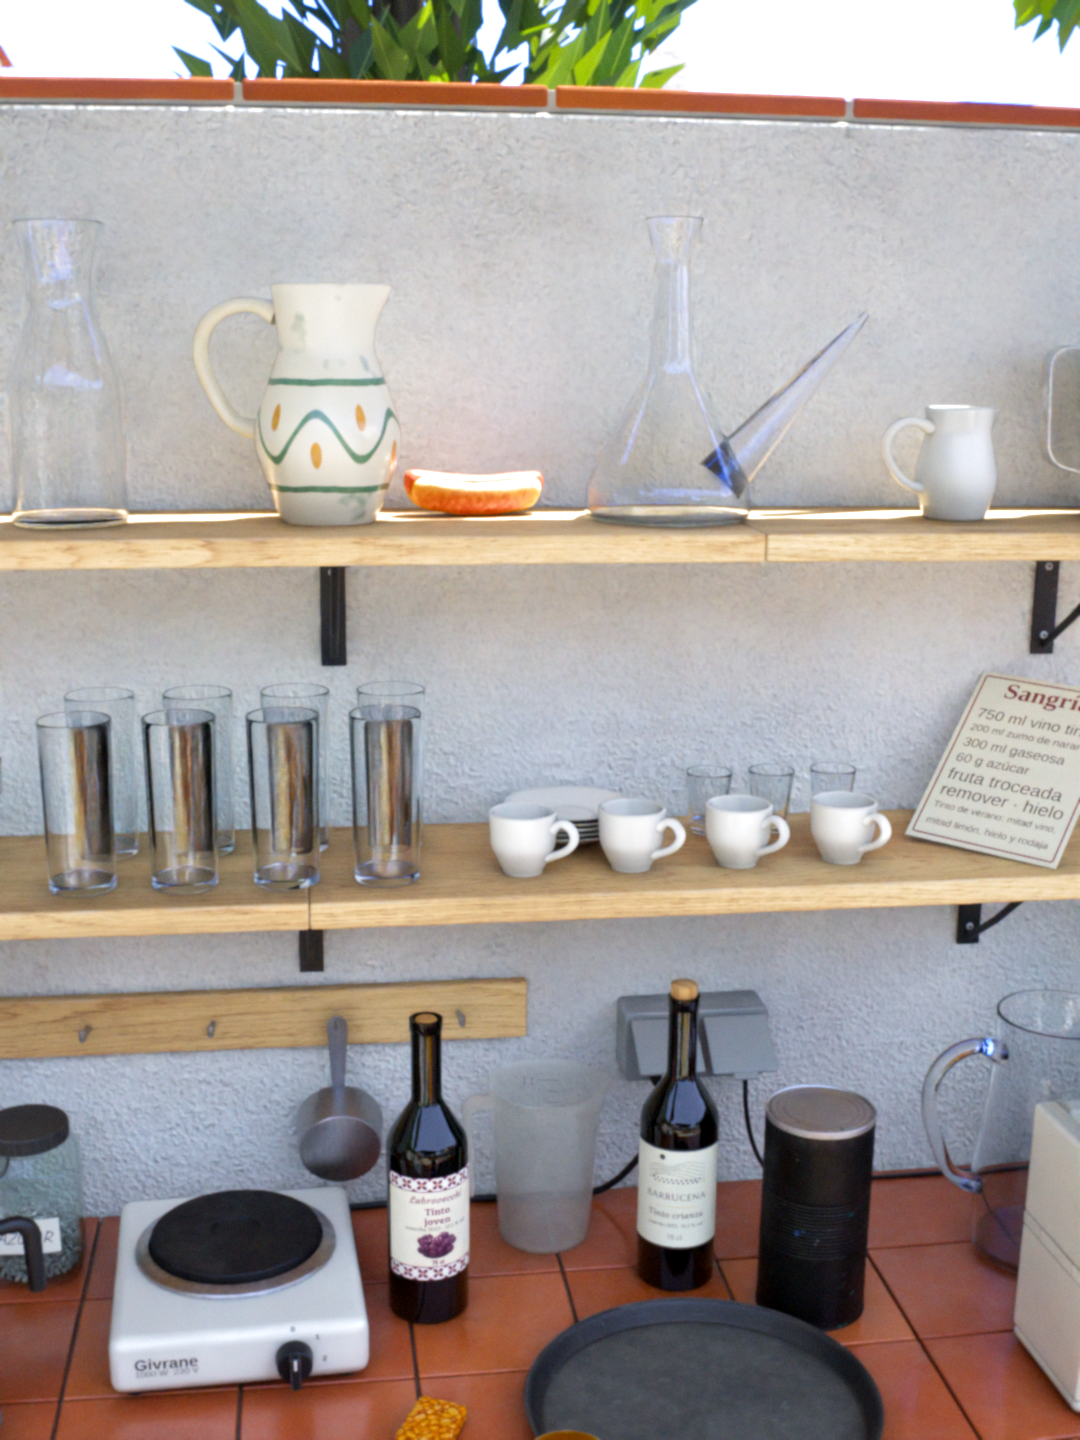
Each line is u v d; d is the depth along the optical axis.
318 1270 1.490
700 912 1.462
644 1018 1.680
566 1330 1.475
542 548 1.369
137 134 1.468
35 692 1.570
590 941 1.704
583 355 1.567
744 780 1.686
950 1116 1.809
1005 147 1.574
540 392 1.569
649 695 1.652
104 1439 1.348
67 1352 1.465
